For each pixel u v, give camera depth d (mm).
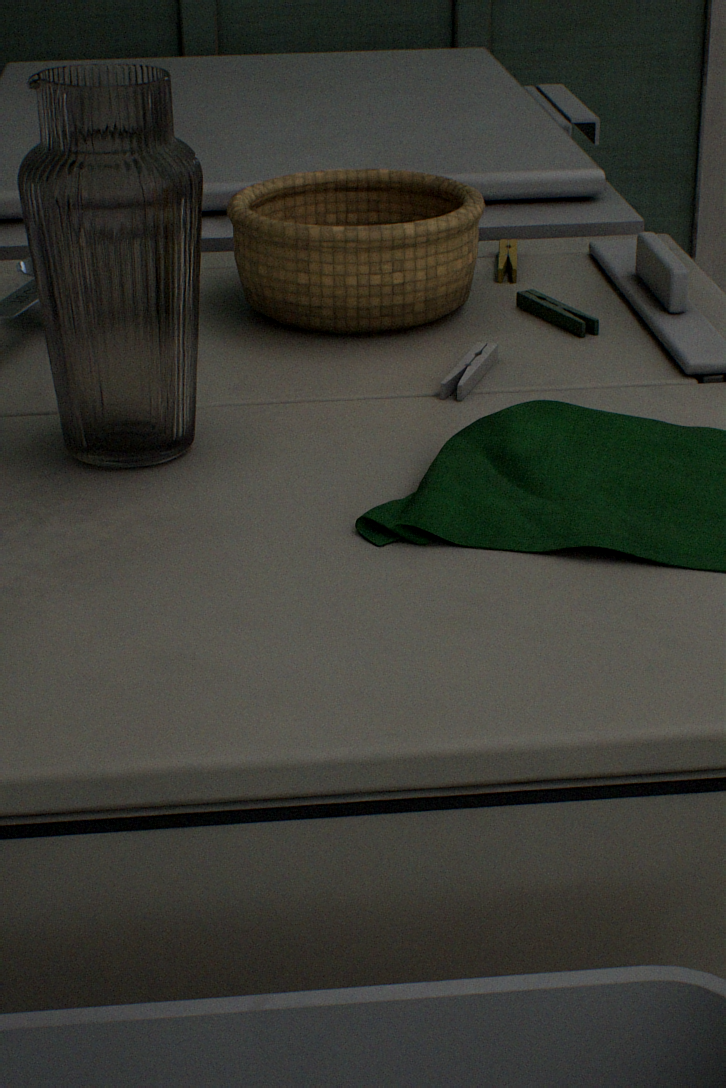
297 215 1187
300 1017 622
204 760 653
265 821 663
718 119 2078
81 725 675
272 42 2004
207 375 1032
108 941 679
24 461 916
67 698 694
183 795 656
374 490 876
